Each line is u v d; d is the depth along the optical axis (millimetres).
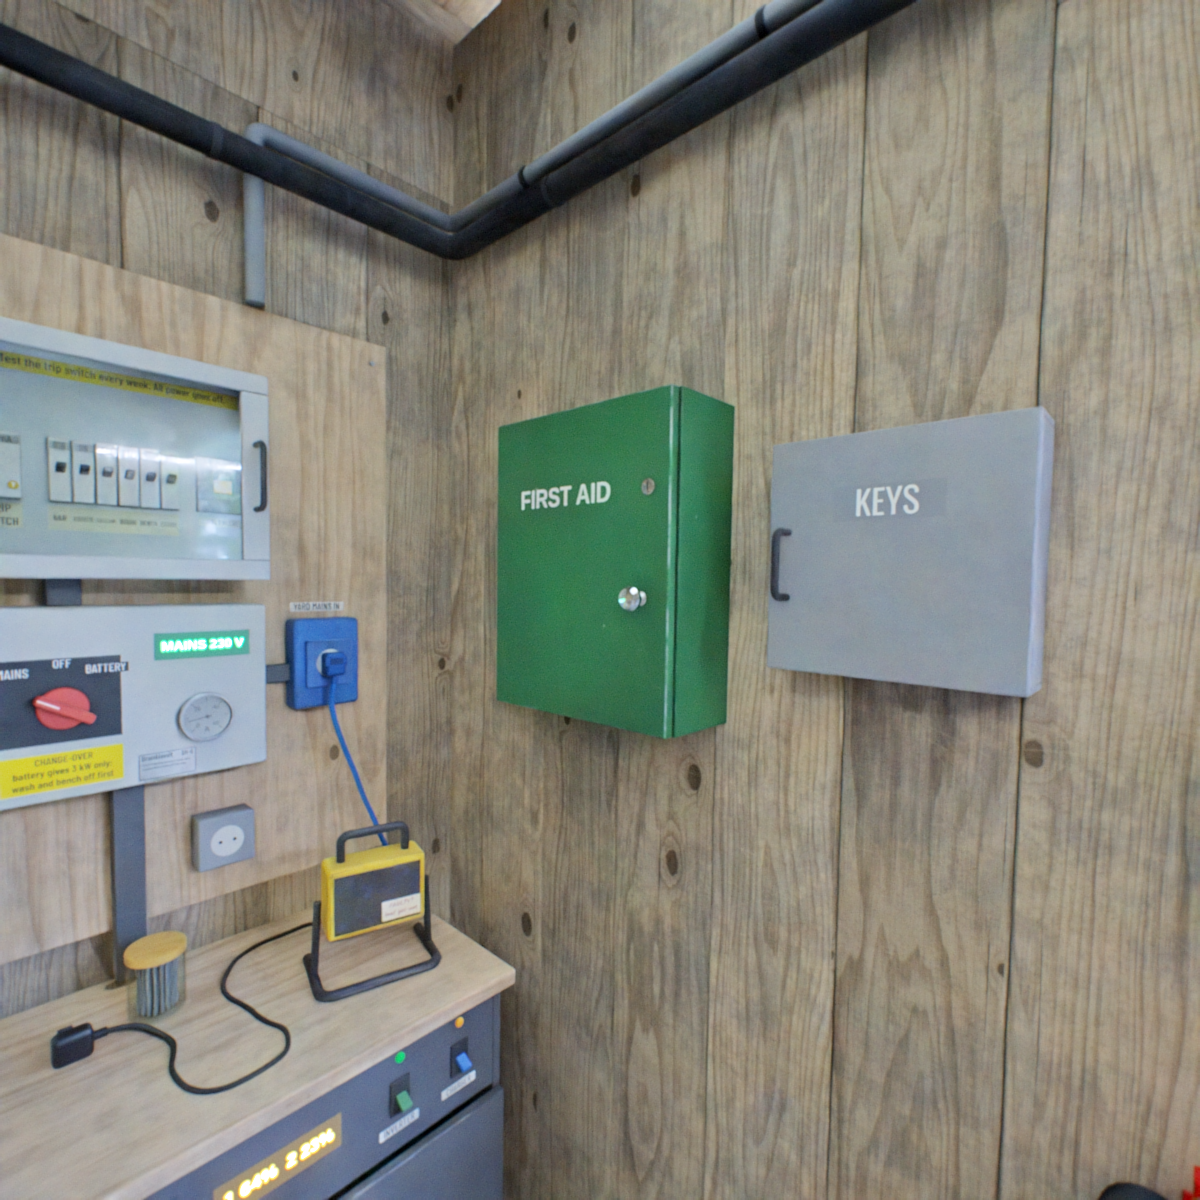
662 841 1027
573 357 1138
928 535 675
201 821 1021
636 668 861
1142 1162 625
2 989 902
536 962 1252
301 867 1184
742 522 912
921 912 760
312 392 1159
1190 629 591
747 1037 929
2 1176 657
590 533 914
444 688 1415
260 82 1090
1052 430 646
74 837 939
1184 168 586
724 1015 955
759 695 900
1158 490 604
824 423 825
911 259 748
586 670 927
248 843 1072
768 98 867
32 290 878
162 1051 831
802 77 833
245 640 1020
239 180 1073
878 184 772
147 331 975
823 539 754
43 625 840
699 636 876
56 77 844
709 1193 982
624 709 878
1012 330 681
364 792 1196
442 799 1425
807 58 789
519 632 1029
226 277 1066
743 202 897
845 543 736
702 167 942
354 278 1225
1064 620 657
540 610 993
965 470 650
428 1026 904
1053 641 664
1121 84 615
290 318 1143
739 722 924
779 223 861
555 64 1149
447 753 1429
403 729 1346
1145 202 605
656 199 1002
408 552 1335
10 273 861
